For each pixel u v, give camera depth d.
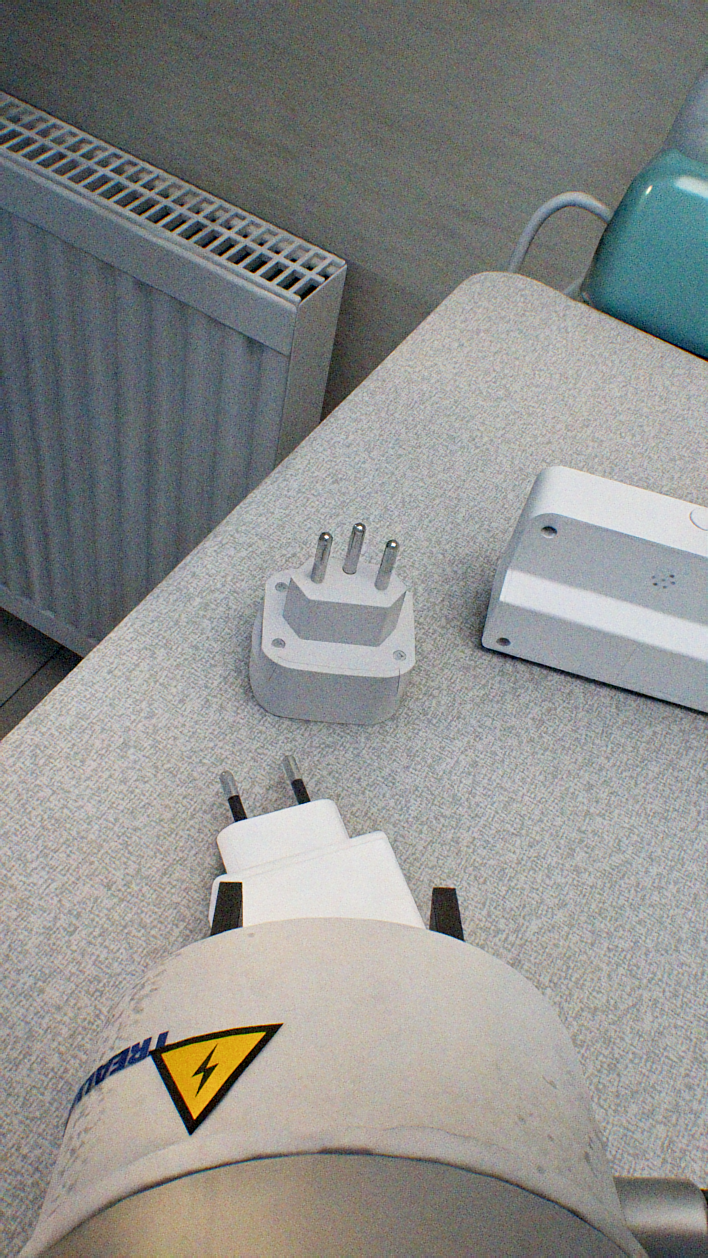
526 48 0.622
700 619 0.330
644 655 0.336
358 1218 0.093
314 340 0.765
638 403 0.456
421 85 0.669
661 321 0.500
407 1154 0.101
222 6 0.704
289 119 0.734
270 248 0.746
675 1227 0.132
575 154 0.647
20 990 0.264
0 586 1.207
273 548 0.369
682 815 0.329
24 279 0.834
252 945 0.149
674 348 0.487
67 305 0.830
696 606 0.326
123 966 0.272
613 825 0.323
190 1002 0.140
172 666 0.332
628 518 0.314
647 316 0.501
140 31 0.750
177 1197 0.098
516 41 0.622
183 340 0.793
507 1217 0.097
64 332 0.852
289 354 0.744
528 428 0.433
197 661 0.334
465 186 0.699
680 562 0.314
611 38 0.595
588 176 0.652
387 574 0.297
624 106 0.615
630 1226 0.132
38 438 0.971
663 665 0.338
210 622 0.345
